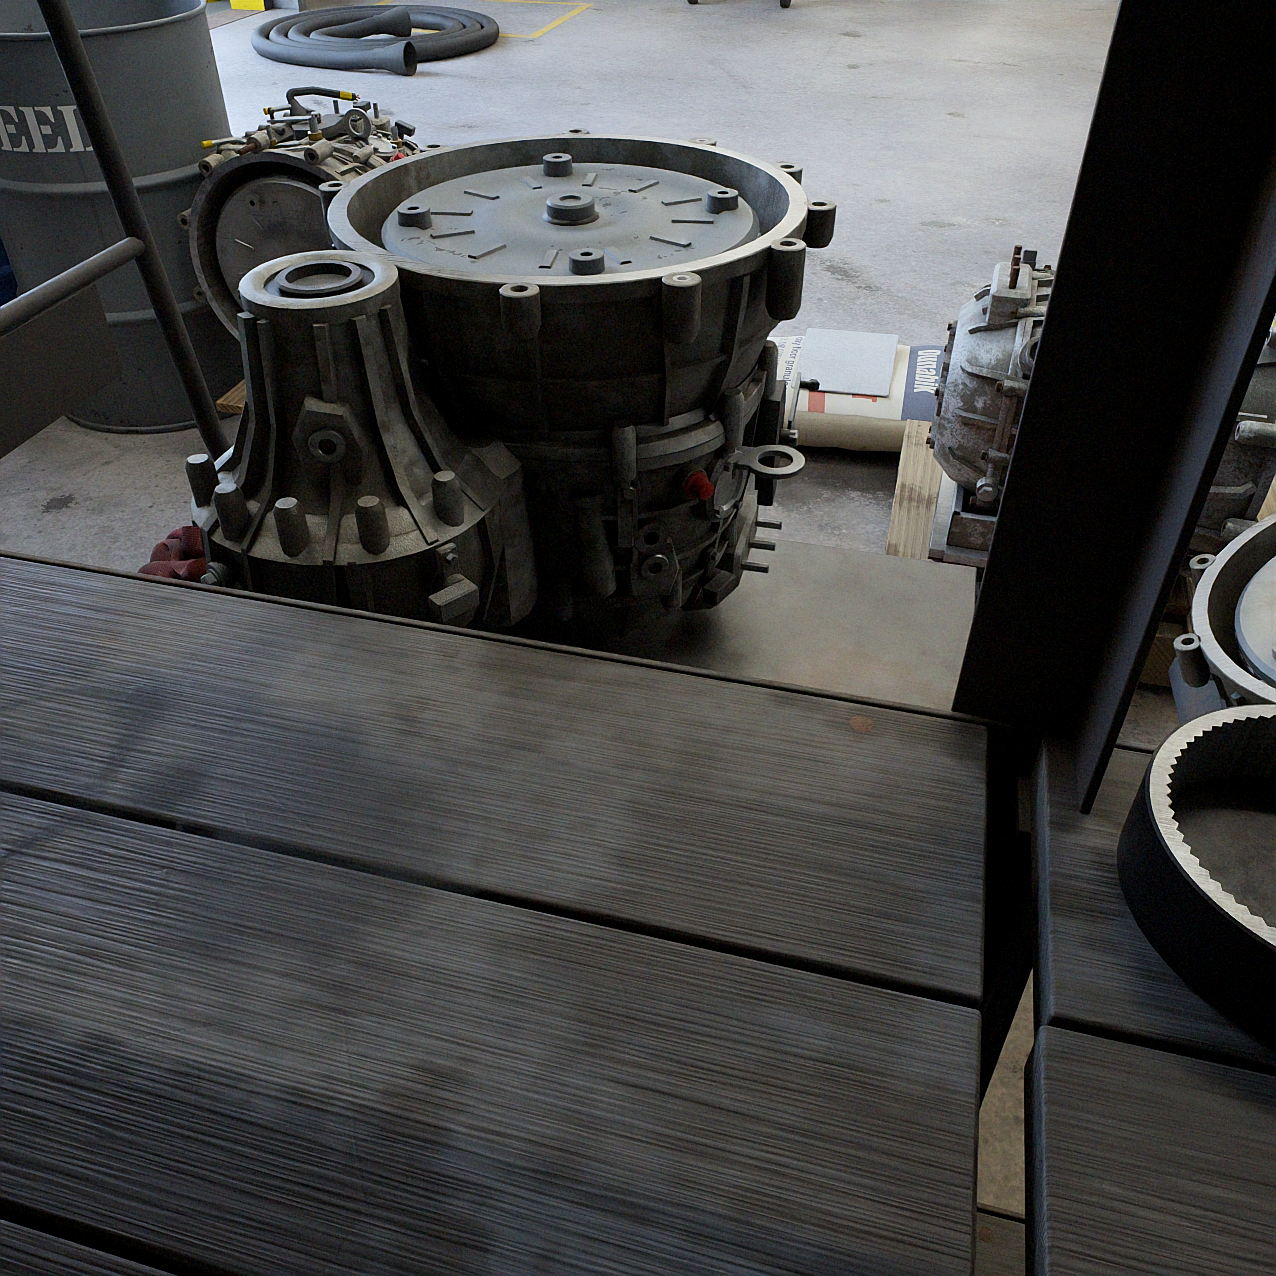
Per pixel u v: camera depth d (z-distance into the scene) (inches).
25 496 82.55
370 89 183.56
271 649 28.27
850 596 48.84
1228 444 54.51
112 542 77.66
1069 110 171.12
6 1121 18.52
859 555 51.34
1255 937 18.64
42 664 27.84
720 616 47.74
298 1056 19.43
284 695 26.88
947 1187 17.61
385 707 26.53
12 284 92.86
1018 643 24.89
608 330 32.90
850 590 49.19
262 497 33.16
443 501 32.68
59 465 86.15
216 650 28.25
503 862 22.80
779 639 46.48
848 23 227.41
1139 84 17.87
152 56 76.22
